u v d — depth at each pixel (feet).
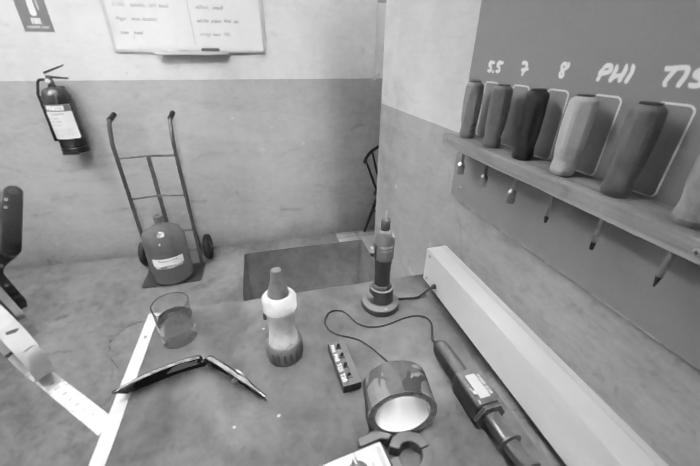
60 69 6.674
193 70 7.242
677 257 1.187
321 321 2.546
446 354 2.118
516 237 1.961
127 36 6.665
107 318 6.734
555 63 1.579
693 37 1.077
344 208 9.737
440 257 2.697
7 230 0.857
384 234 2.363
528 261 1.959
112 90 7.046
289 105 8.059
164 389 2.020
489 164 1.821
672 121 1.157
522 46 1.760
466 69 2.329
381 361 2.218
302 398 1.975
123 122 7.363
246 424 1.834
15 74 6.538
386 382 1.682
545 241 1.755
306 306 2.696
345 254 4.395
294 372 2.136
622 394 1.494
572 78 1.503
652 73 1.199
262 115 8.011
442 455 1.700
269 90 7.798
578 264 1.579
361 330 2.466
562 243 1.653
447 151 2.687
